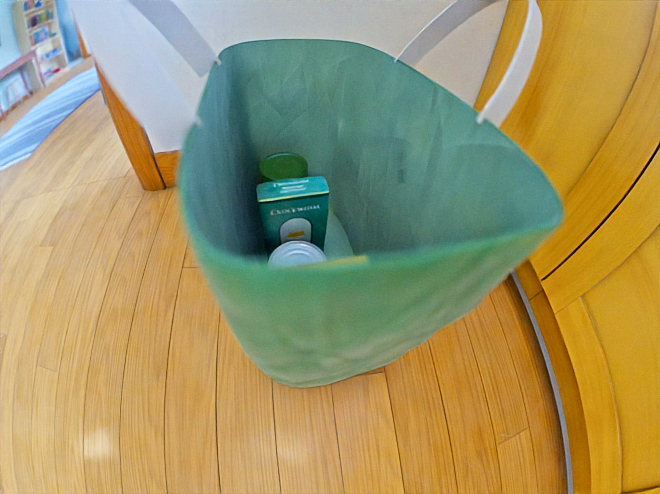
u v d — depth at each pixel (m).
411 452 0.272
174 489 0.206
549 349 0.344
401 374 0.346
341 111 0.372
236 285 0.074
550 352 0.340
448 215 0.218
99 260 0.415
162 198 0.533
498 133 0.143
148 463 0.222
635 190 0.152
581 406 0.233
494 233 0.166
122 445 0.227
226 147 0.250
